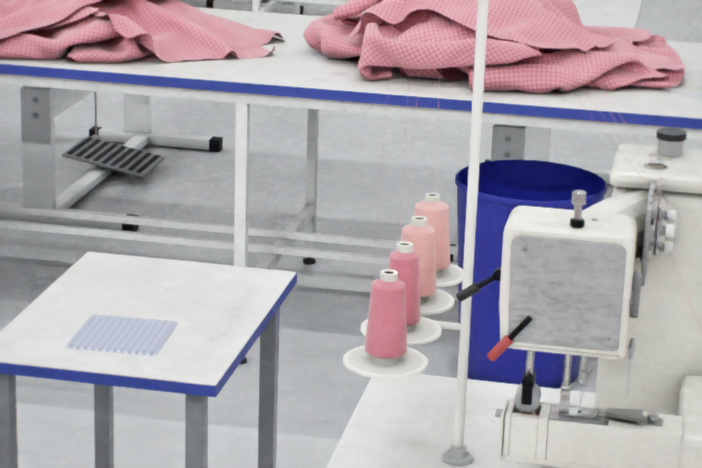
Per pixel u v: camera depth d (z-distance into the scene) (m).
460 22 4.438
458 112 4.342
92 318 2.977
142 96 6.630
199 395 2.747
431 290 2.349
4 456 2.873
